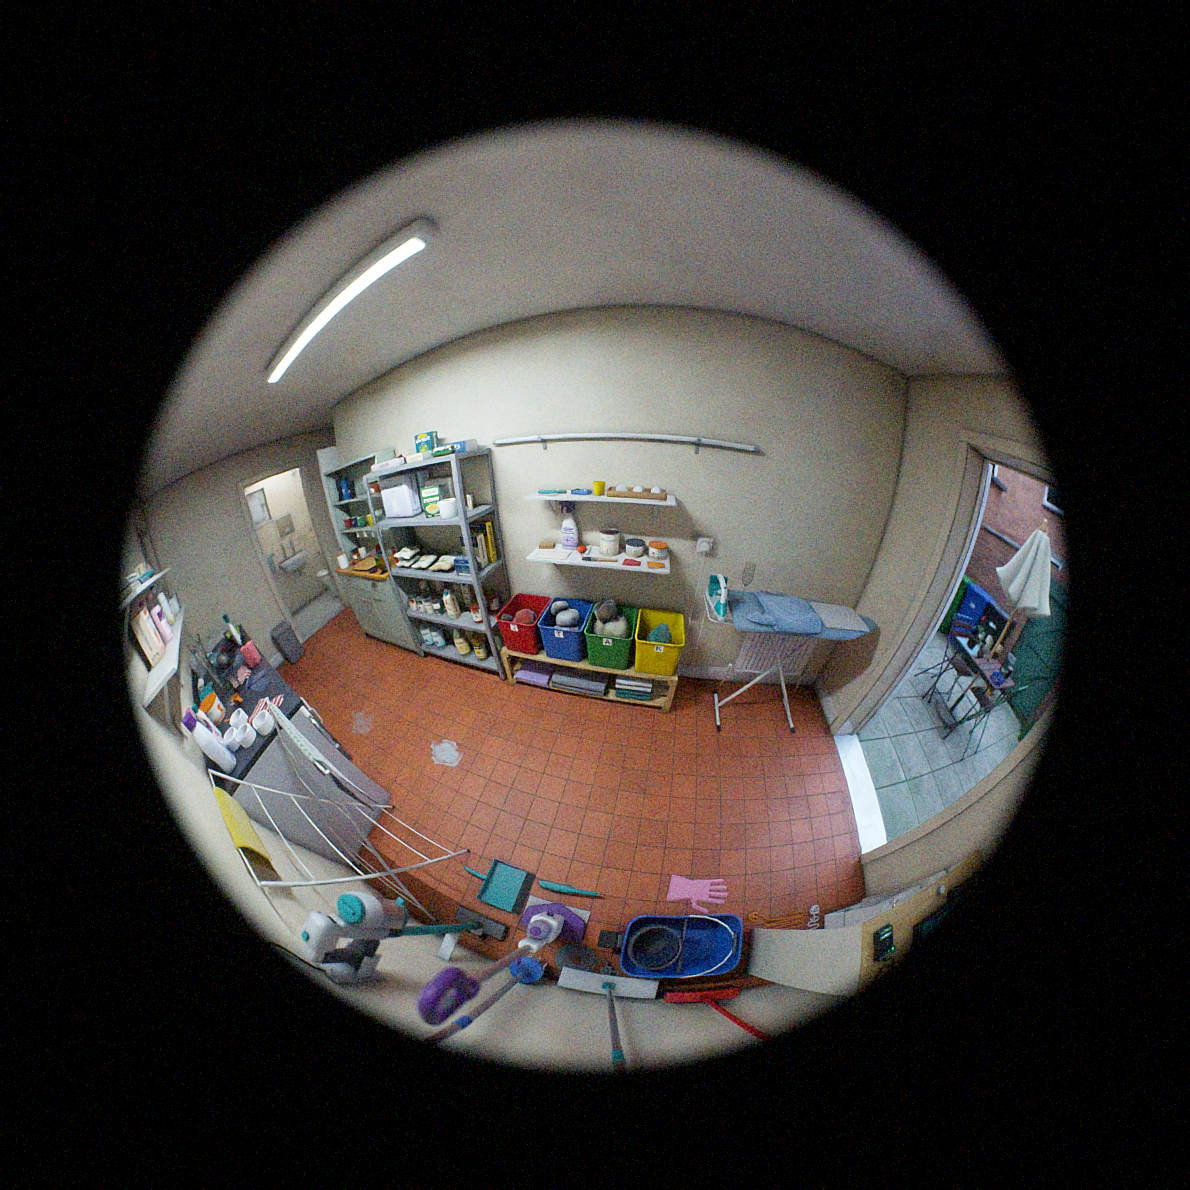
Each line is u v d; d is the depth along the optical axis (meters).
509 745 1.560
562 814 1.196
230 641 0.854
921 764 0.879
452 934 0.426
